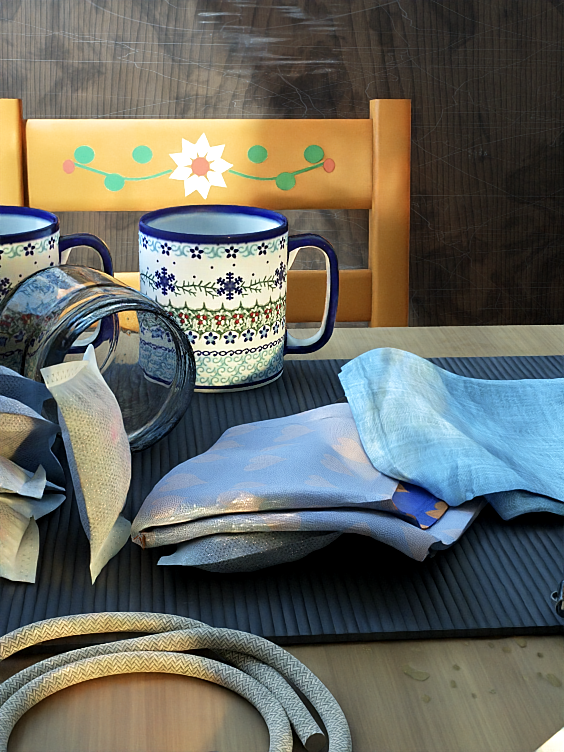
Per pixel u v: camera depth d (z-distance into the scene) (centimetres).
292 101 153.7
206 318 76.9
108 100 152.1
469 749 45.7
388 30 152.0
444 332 92.5
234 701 48.3
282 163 126.1
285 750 44.2
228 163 125.5
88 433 54.7
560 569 57.6
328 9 150.7
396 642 52.4
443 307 163.2
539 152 157.9
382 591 55.5
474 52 153.5
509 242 161.2
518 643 52.4
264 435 67.8
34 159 123.5
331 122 126.1
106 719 47.0
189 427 73.2
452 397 71.6
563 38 153.7
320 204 127.3
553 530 61.4
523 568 57.7
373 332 92.3
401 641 52.5
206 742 45.8
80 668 48.9
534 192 159.4
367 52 152.6
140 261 79.0
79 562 57.6
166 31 150.1
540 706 48.2
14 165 122.6
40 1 148.1
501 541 60.2
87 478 54.8
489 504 64.0
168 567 57.3
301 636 52.0
